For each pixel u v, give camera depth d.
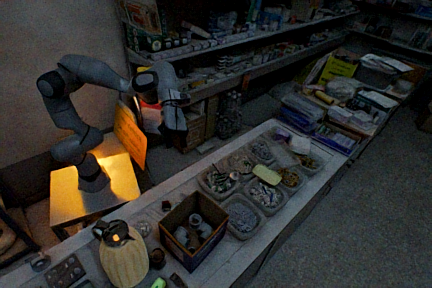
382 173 2.643
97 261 0.979
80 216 1.260
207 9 2.167
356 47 4.208
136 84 0.909
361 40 4.109
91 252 1.004
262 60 2.613
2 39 1.325
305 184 1.376
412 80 2.634
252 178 1.386
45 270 0.937
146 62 1.677
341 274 1.788
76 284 0.911
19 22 1.335
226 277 0.967
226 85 2.399
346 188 2.434
